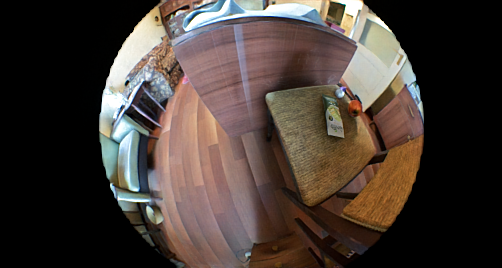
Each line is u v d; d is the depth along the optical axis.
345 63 0.358
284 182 0.652
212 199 0.583
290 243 0.319
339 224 0.093
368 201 0.083
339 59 0.331
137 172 0.327
